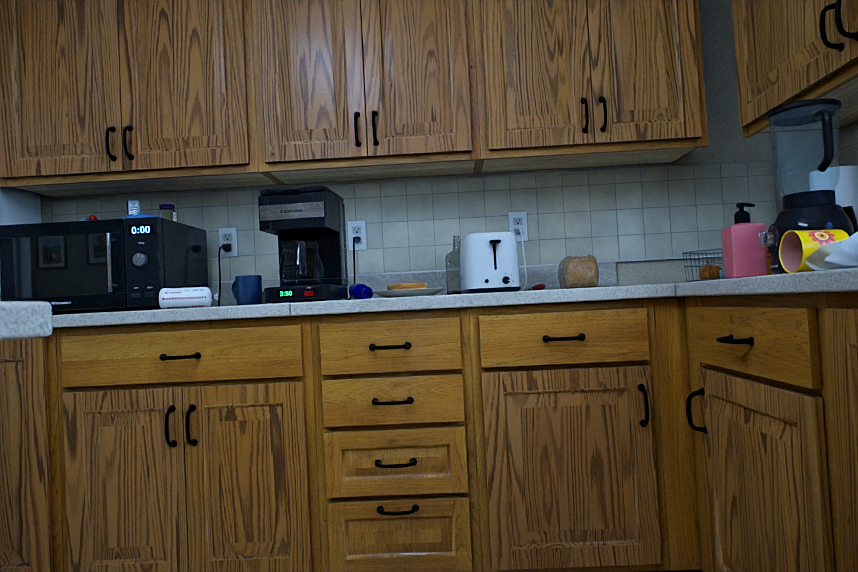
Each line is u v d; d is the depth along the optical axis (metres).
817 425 1.137
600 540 1.773
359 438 1.798
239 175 2.248
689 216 2.390
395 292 1.907
